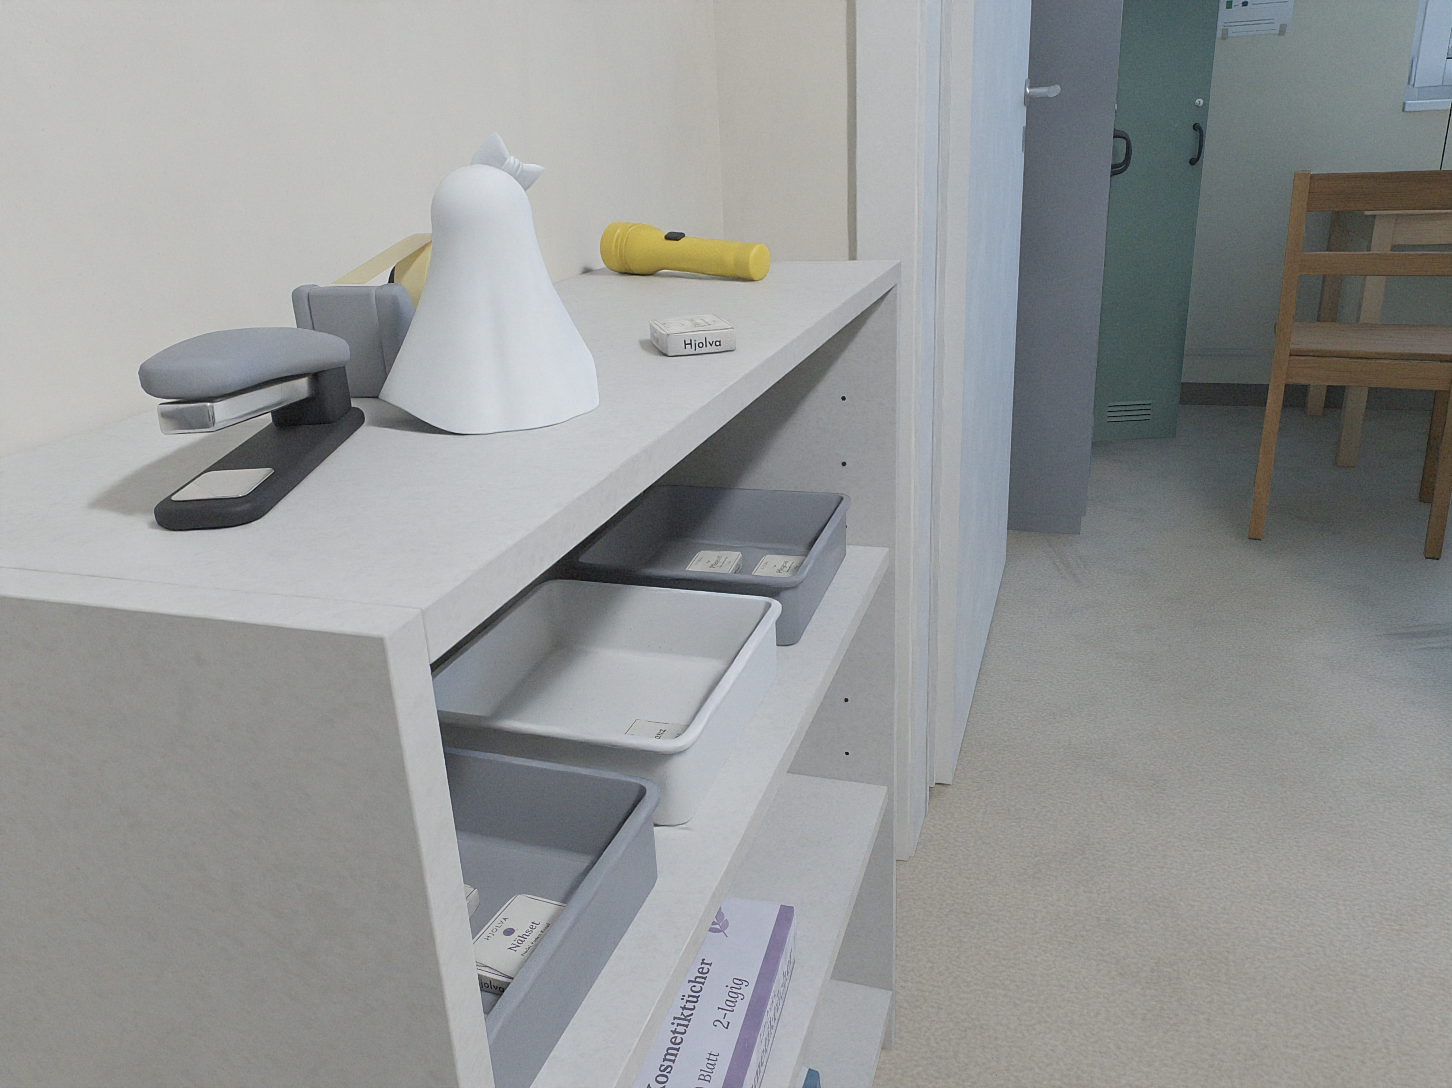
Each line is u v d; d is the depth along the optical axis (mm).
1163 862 1599
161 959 375
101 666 334
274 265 647
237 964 363
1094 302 2629
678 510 1106
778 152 1345
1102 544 2763
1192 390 3967
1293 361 2626
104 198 535
